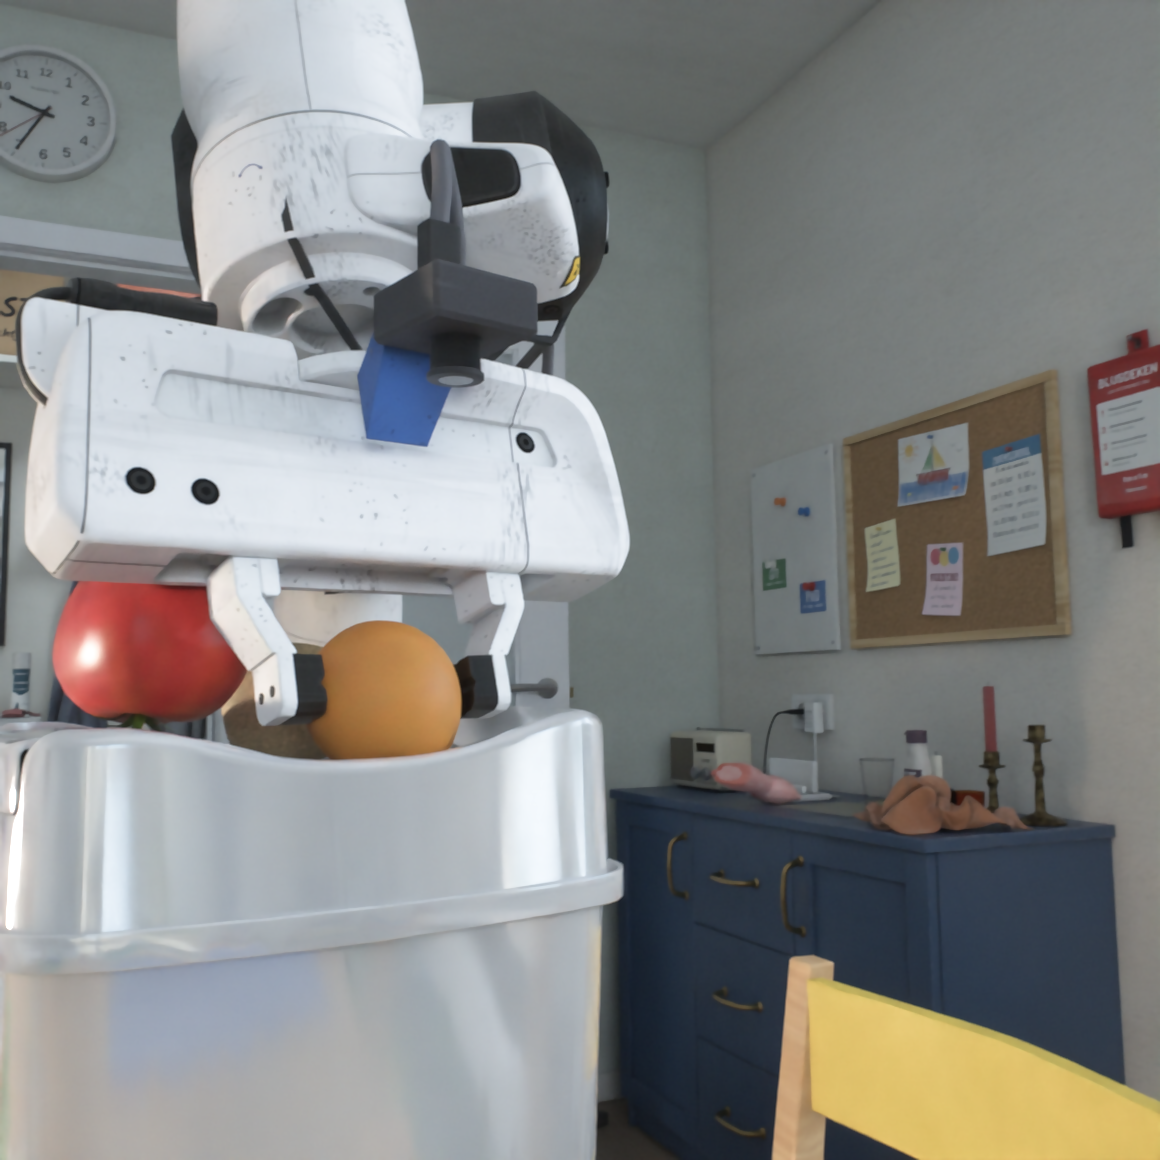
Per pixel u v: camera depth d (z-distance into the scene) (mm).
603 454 424
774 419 2966
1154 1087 1893
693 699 3145
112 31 2680
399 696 338
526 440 412
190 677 349
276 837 313
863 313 2645
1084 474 2058
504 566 386
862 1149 1953
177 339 337
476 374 332
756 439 3040
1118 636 1983
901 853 1873
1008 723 2206
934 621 2384
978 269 2313
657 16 2666
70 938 286
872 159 2631
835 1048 796
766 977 2216
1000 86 2272
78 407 311
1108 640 2001
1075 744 2060
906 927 1869
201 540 320
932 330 2432
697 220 3298
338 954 320
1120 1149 580
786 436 2914
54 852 294
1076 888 1938
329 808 321
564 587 418
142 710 351
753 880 2254
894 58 2570
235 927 301
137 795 300
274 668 331
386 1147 325
